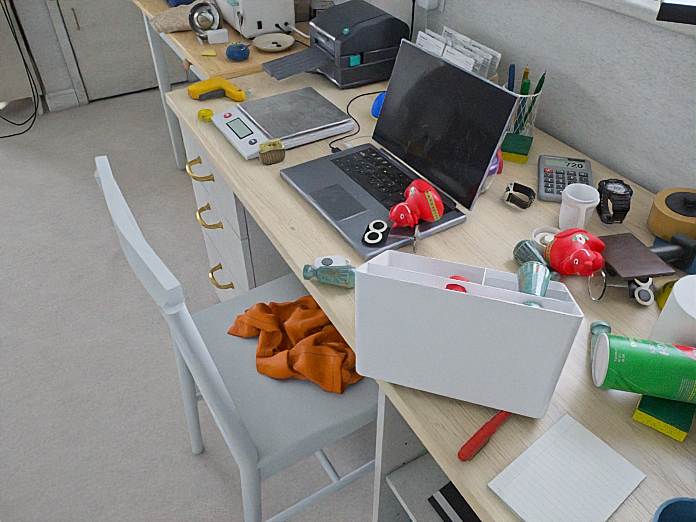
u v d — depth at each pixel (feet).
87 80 10.033
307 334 3.747
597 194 3.100
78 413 5.196
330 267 2.862
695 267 2.986
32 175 8.361
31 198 7.897
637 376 2.182
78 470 4.764
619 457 2.151
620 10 3.297
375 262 2.436
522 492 2.050
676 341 2.370
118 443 4.957
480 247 3.154
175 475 4.725
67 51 9.576
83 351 5.763
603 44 3.594
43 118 9.784
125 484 4.667
